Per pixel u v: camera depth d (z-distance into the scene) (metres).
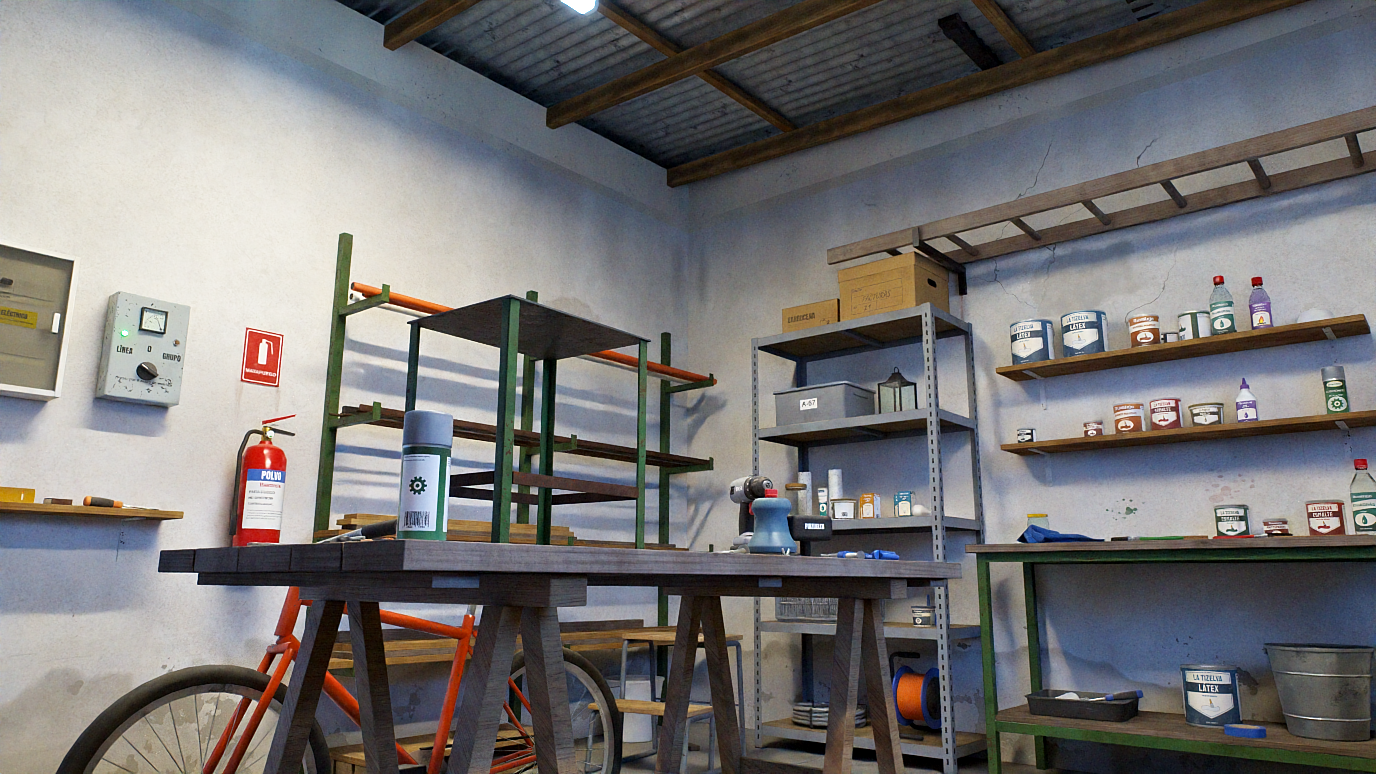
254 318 3.334
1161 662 3.426
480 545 1.131
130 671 2.889
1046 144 4.036
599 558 1.281
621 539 4.622
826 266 4.692
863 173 4.635
